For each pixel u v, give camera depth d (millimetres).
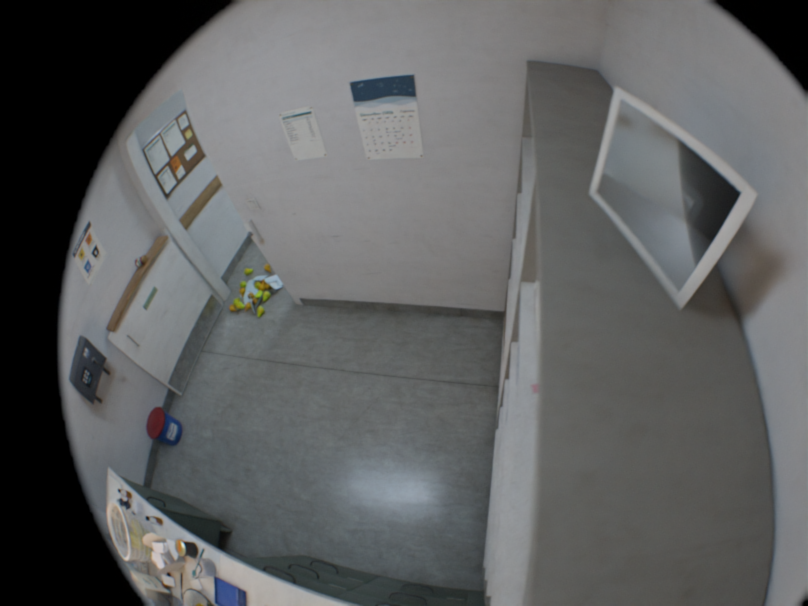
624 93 310
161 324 1907
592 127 614
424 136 1330
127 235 1458
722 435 280
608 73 857
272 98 1106
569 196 469
